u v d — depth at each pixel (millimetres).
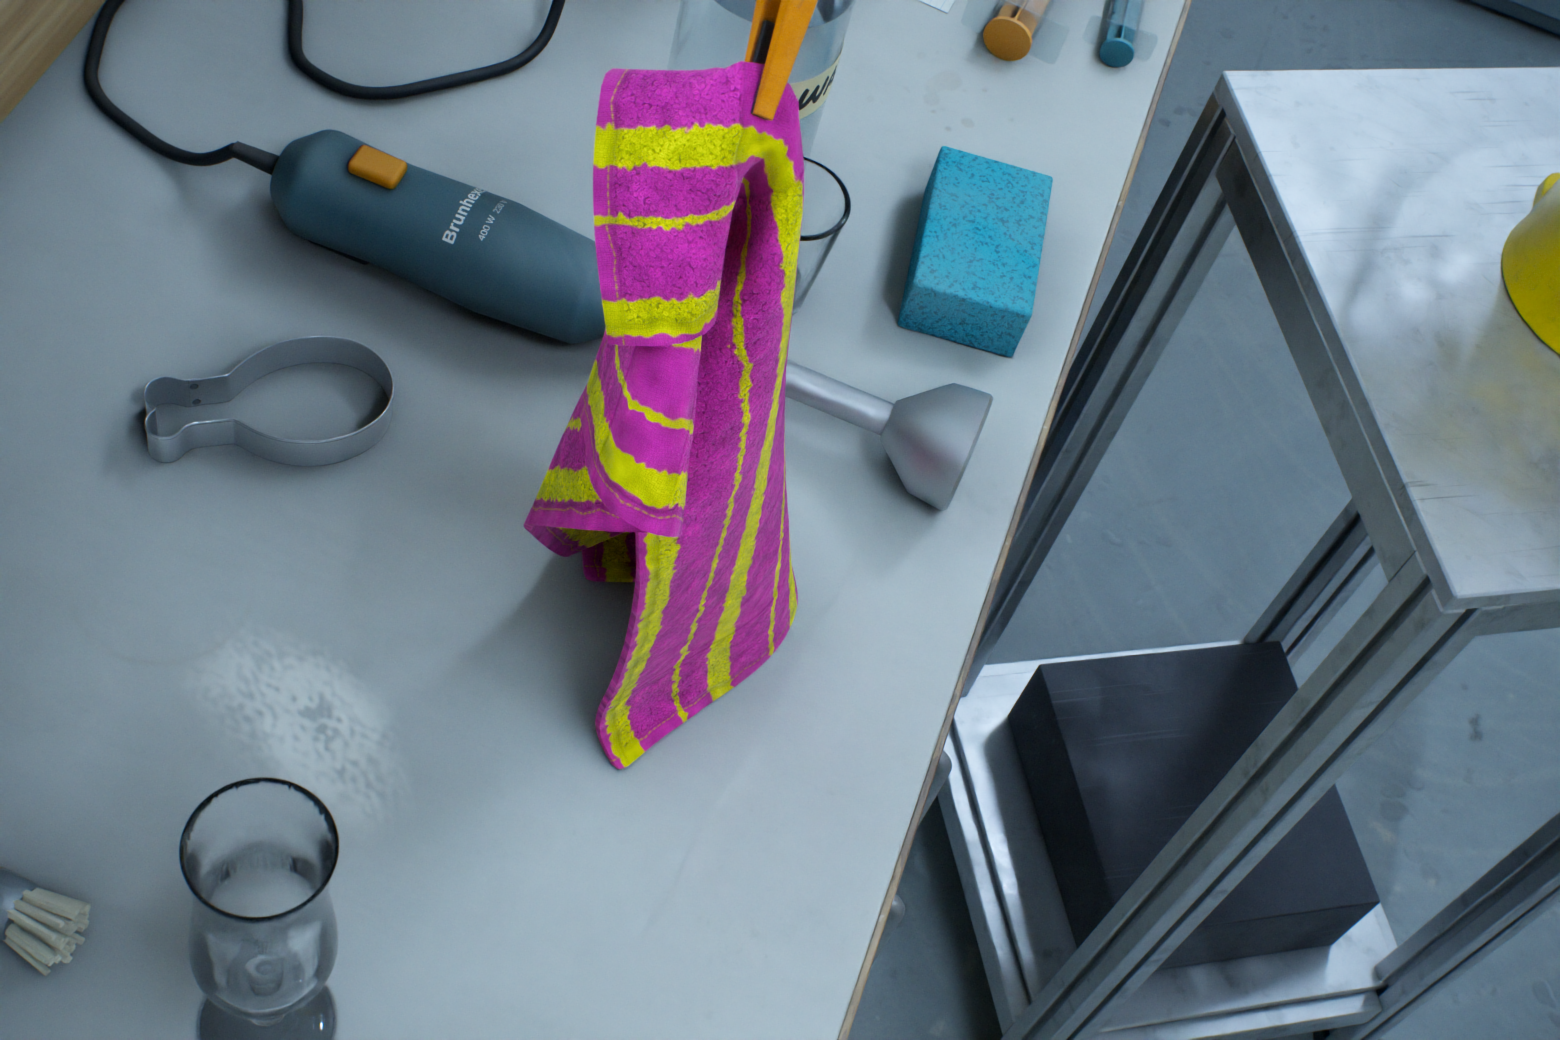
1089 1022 1629
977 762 1850
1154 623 2161
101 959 846
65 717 902
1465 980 1995
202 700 920
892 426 1034
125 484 974
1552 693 2214
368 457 1010
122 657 924
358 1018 854
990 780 1842
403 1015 858
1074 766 1750
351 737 924
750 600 915
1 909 822
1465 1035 1961
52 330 1015
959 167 1149
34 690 907
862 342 1116
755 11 654
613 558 1001
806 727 974
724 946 904
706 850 928
